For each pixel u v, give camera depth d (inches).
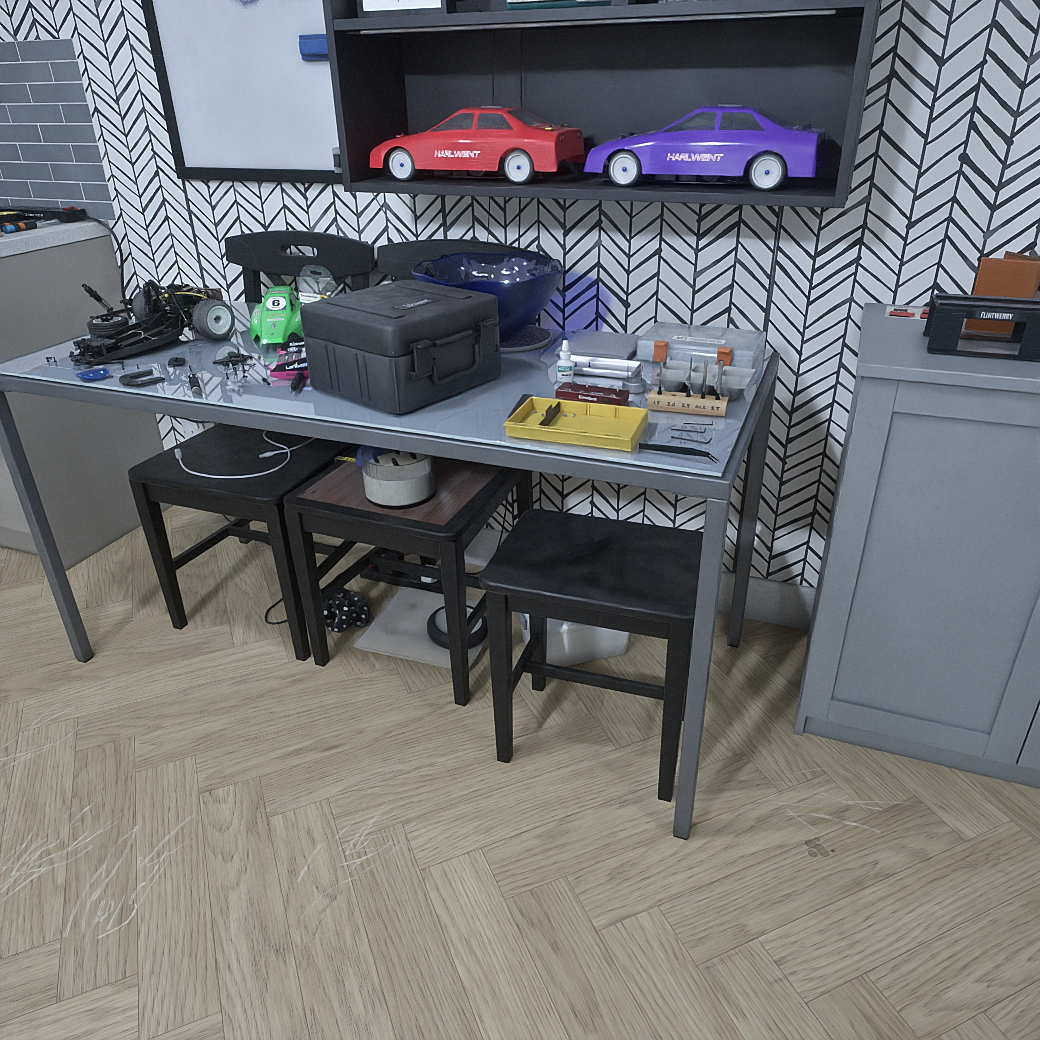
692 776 55.37
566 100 66.51
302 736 68.51
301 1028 47.39
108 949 51.94
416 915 53.66
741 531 72.18
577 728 68.76
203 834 59.76
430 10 60.36
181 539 98.52
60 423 88.72
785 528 76.78
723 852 57.56
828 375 68.98
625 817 60.43
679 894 54.68
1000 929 52.04
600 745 66.97
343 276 78.07
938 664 59.49
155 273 90.98
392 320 51.85
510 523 88.47
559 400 52.75
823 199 53.80
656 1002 48.34
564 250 72.52
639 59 63.19
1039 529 52.56
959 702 60.25
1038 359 50.87
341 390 56.05
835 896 54.34
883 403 52.30
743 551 72.98
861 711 63.37
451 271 69.34
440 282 60.84
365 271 76.68
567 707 71.07
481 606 72.29
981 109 56.95
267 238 79.88
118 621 83.69
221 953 51.56
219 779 64.45
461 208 74.30
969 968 49.83
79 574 91.88
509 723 63.60
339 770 65.06
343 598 84.37
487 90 68.46
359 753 66.66
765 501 76.29
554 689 73.19
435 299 56.38
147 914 54.08
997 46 55.08
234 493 69.60
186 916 53.90
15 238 80.46
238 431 81.74
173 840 59.33
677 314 71.38
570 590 55.39
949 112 57.70
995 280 55.29
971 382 49.39
